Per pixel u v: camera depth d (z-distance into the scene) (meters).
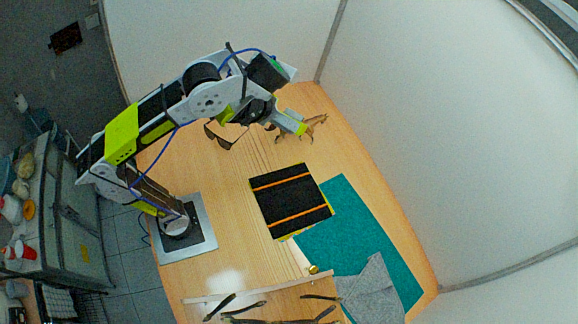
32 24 0.443
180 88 0.311
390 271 0.738
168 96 0.288
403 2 0.560
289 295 0.344
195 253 0.664
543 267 0.247
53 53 0.689
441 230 0.703
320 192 0.849
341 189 0.881
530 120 0.310
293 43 0.929
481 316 0.338
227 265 0.674
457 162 0.594
